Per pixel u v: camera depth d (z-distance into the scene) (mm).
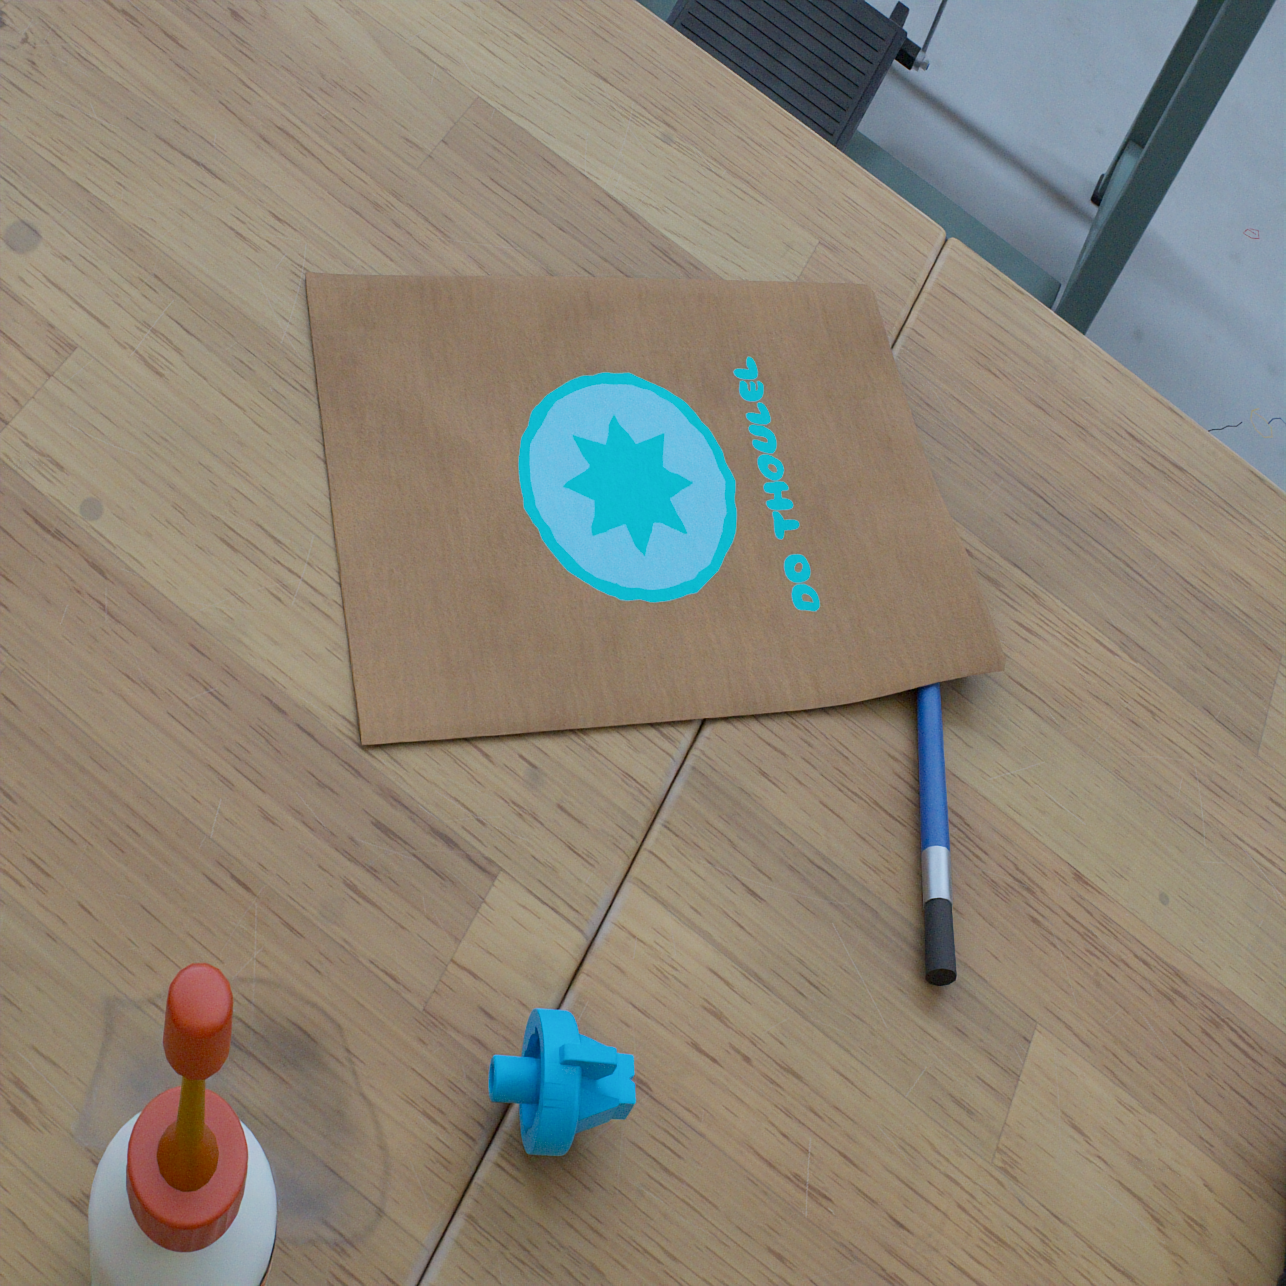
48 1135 411
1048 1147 491
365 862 471
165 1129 331
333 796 478
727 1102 469
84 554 490
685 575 549
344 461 531
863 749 539
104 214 551
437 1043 453
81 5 593
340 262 571
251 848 463
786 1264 452
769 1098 473
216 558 503
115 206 554
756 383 598
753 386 597
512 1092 430
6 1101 412
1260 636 616
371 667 499
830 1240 459
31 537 488
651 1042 471
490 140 619
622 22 672
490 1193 438
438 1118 443
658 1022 475
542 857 488
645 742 517
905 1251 463
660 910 491
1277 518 649
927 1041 496
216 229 562
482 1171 441
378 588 513
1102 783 561
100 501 500
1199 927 545
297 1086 436
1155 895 546
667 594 544
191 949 445
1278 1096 523
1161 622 604
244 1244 345
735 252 629
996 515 605
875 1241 462
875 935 508
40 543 488
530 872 485
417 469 538
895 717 549
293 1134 430
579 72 651
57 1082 418
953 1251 468
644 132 645
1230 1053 526
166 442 517
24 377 513
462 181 605
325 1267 417
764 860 509
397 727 492
